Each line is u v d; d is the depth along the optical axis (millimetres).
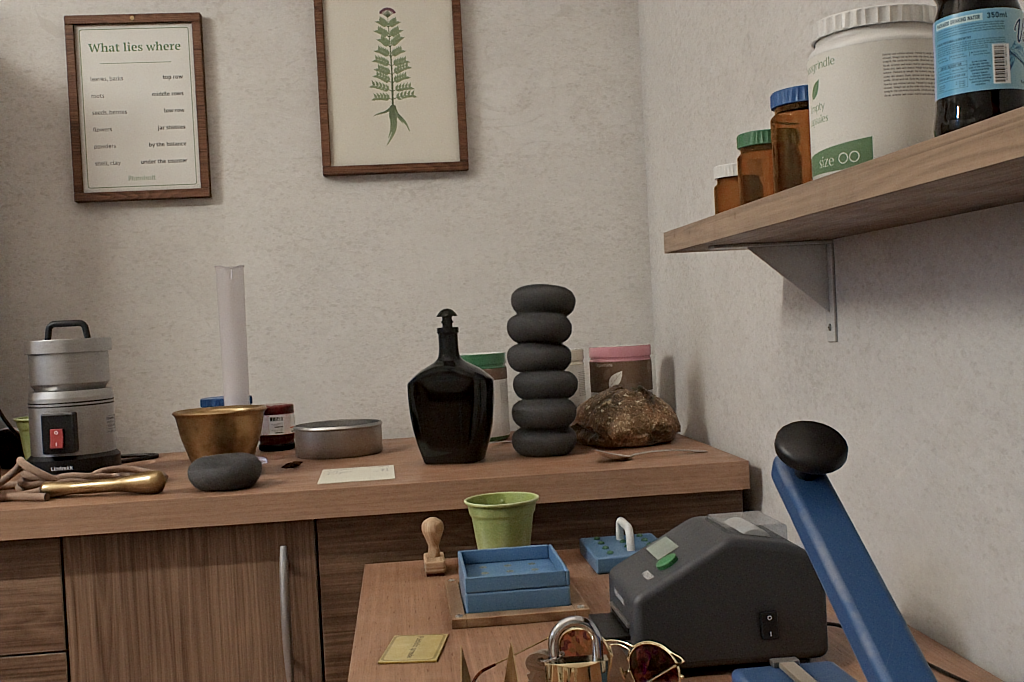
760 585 946
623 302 2129
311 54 2064
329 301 2073
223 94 2049
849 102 869
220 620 1482
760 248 1238
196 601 1478
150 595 1472
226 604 1482
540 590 1159
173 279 2044
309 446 1803
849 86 868
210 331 2052
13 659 1456
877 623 642
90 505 1433
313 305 2070
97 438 1688
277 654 1490
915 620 1084
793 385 1388
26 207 2017
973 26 697
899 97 854
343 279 2075
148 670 1473
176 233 2044
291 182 2063
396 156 2070
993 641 939
